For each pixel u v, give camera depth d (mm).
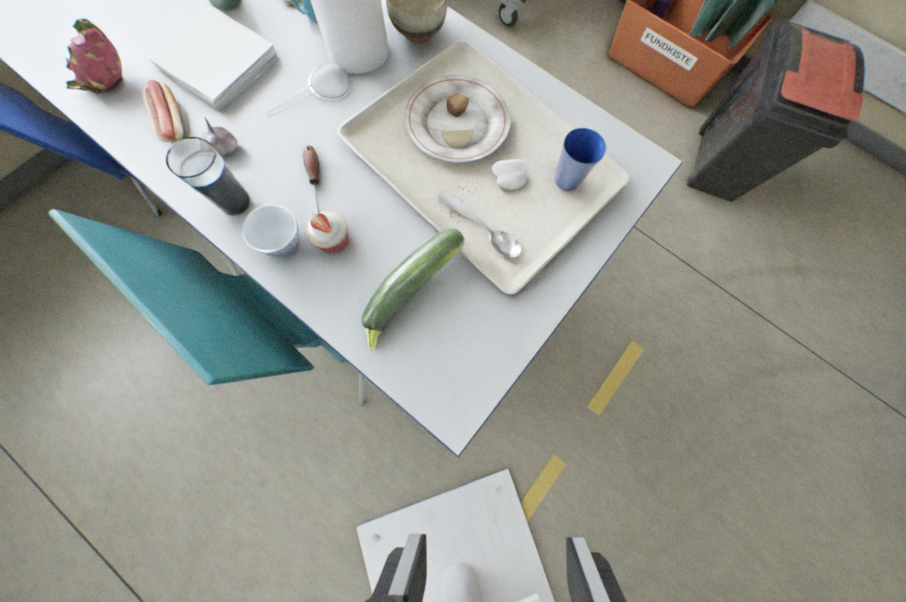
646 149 766
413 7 807
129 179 1508
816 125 1173
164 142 720
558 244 686
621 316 1447
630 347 1415
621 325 1437
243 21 808
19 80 1273
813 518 1282
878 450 1354
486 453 1291
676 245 1540
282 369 685
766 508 1284
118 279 554
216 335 618
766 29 1619
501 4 1747
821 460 1335
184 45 748
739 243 1556
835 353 1446
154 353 1330
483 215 707
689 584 1212
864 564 1251
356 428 1294
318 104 760
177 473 1231
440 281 670
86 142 937
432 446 1289
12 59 755
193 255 811
